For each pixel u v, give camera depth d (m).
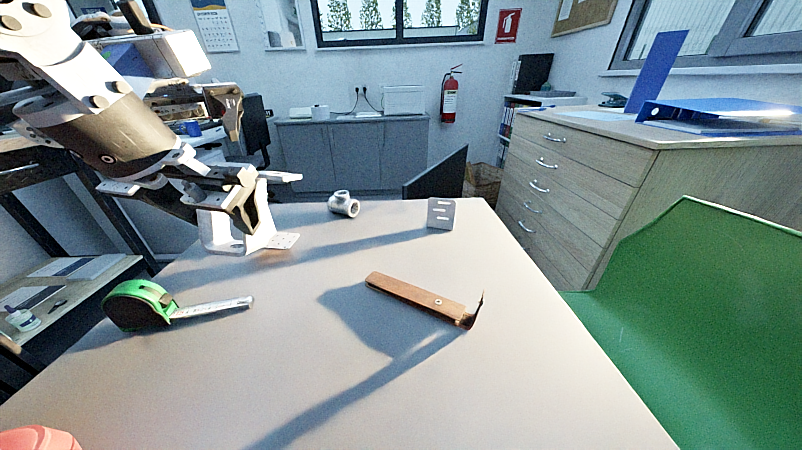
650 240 0.579
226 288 0.420
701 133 0.783
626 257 0.627
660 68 1.081
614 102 1.421
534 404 0.257
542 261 1.324
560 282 1.184
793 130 0.775
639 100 1.159
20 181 0.931
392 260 0.469
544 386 0.272
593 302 0.685
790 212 0.855
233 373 0.296
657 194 0.819
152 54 0.174
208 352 0.320
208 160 1.658
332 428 0.246
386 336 0.331
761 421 0.417
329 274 0.441
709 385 0.482
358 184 2.495
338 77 2.491
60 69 0.130
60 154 1.045
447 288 0.402
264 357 0.312
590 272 1.007
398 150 2.316
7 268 1.260
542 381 0.276
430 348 0.314
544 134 1.276
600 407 0.253
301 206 0.686
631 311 0.617
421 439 0.236
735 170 0.776
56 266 1.303
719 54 1.117
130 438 0.244
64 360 0.317
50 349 1.166
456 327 0.339
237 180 0.184
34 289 1.157
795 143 0.721
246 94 1.899
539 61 2.244
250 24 2.271
